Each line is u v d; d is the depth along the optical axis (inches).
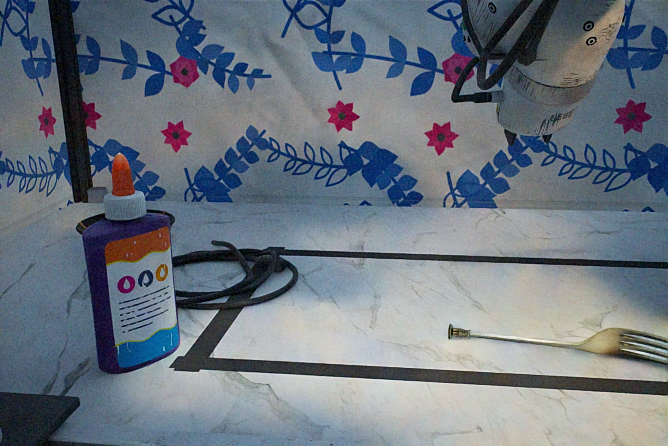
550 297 24.89
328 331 22.67
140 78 36.82
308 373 20.10
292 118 36.11
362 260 28.89
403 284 26.33
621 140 33.86
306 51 35.08
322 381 19.67
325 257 29.33
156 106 37.09
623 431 17.12
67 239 32.39
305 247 30.59
